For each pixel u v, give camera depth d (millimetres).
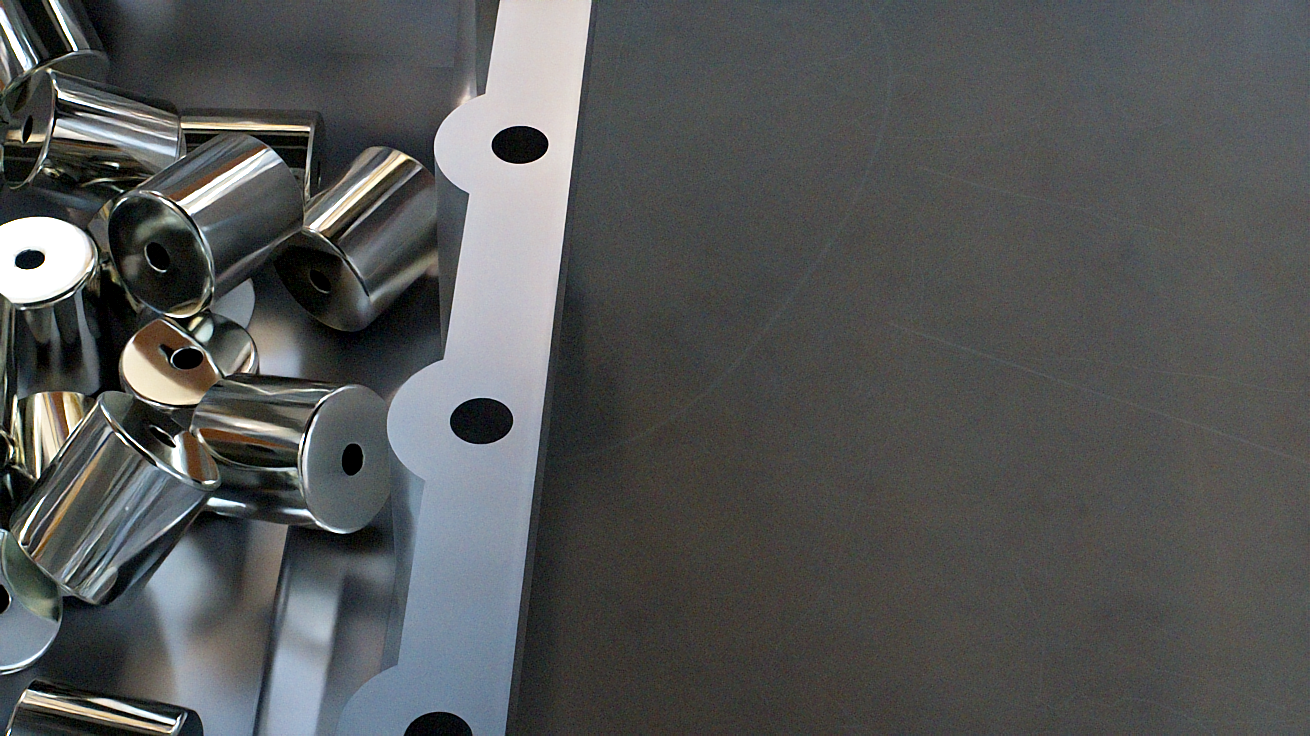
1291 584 500
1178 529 509
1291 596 498
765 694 483
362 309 523
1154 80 597
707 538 507
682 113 588
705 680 485
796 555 504
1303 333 544
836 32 607
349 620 461
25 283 503
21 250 509
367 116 570
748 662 487
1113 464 520
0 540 453
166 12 568
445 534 359
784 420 527
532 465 367
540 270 393
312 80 570
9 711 473
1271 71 600
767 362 538
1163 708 481
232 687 478
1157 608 496
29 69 532
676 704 481
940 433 525
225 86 571
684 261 557
